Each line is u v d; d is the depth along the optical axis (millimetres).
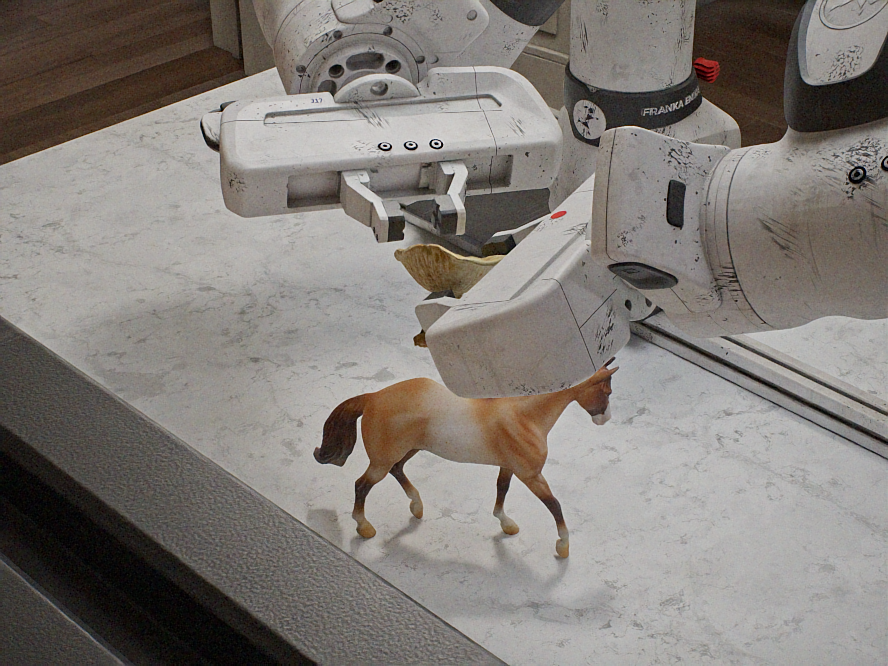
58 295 1636
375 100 1058
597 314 853
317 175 1019
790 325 834
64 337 1573
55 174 1849
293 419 1459
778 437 1429
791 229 794
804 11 831
